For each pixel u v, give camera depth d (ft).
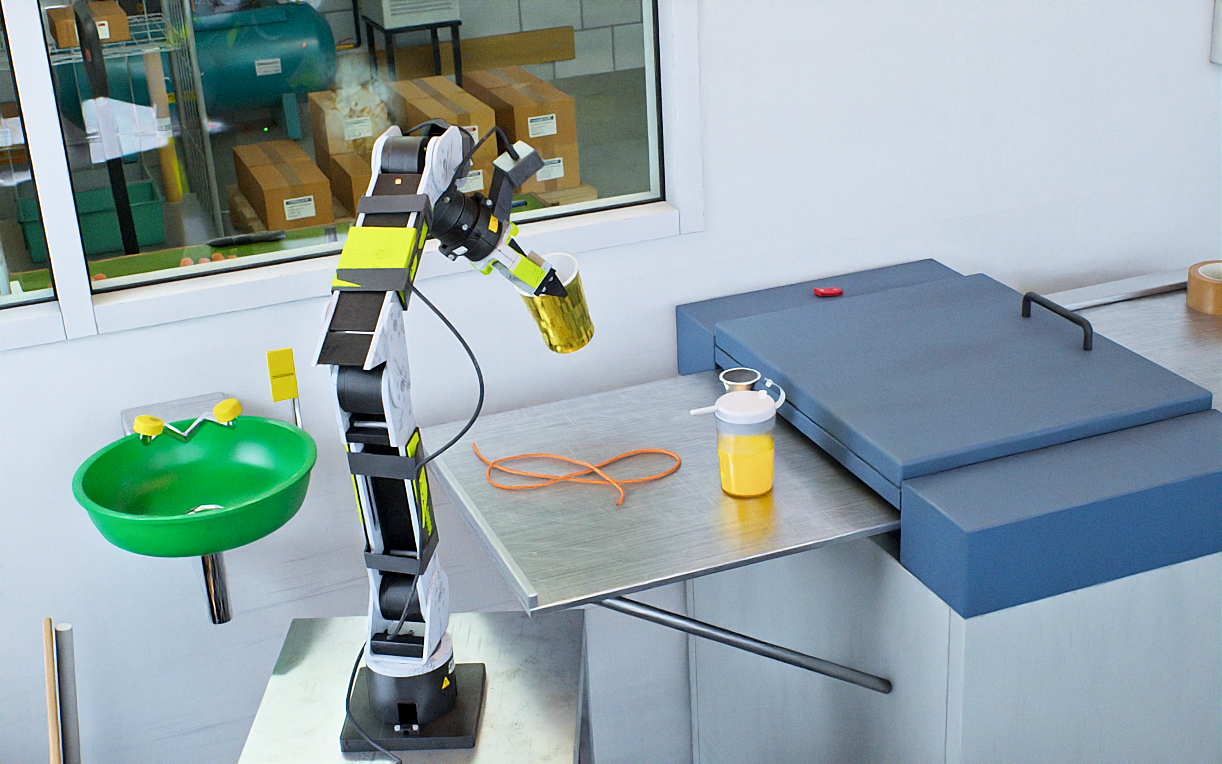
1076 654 6.268
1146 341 7.815
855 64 8.108
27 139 6.991
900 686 6.590
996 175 8.630
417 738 5.692
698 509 6.502
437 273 7.686
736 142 8.025
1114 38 8.596
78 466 7.416
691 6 7.675
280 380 7.045
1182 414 6.666
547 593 5.965
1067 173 8.787
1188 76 8.848
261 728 5.883
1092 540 6.093
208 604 7.017
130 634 7.789
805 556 7.224
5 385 7.174
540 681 6.063
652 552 6.202
